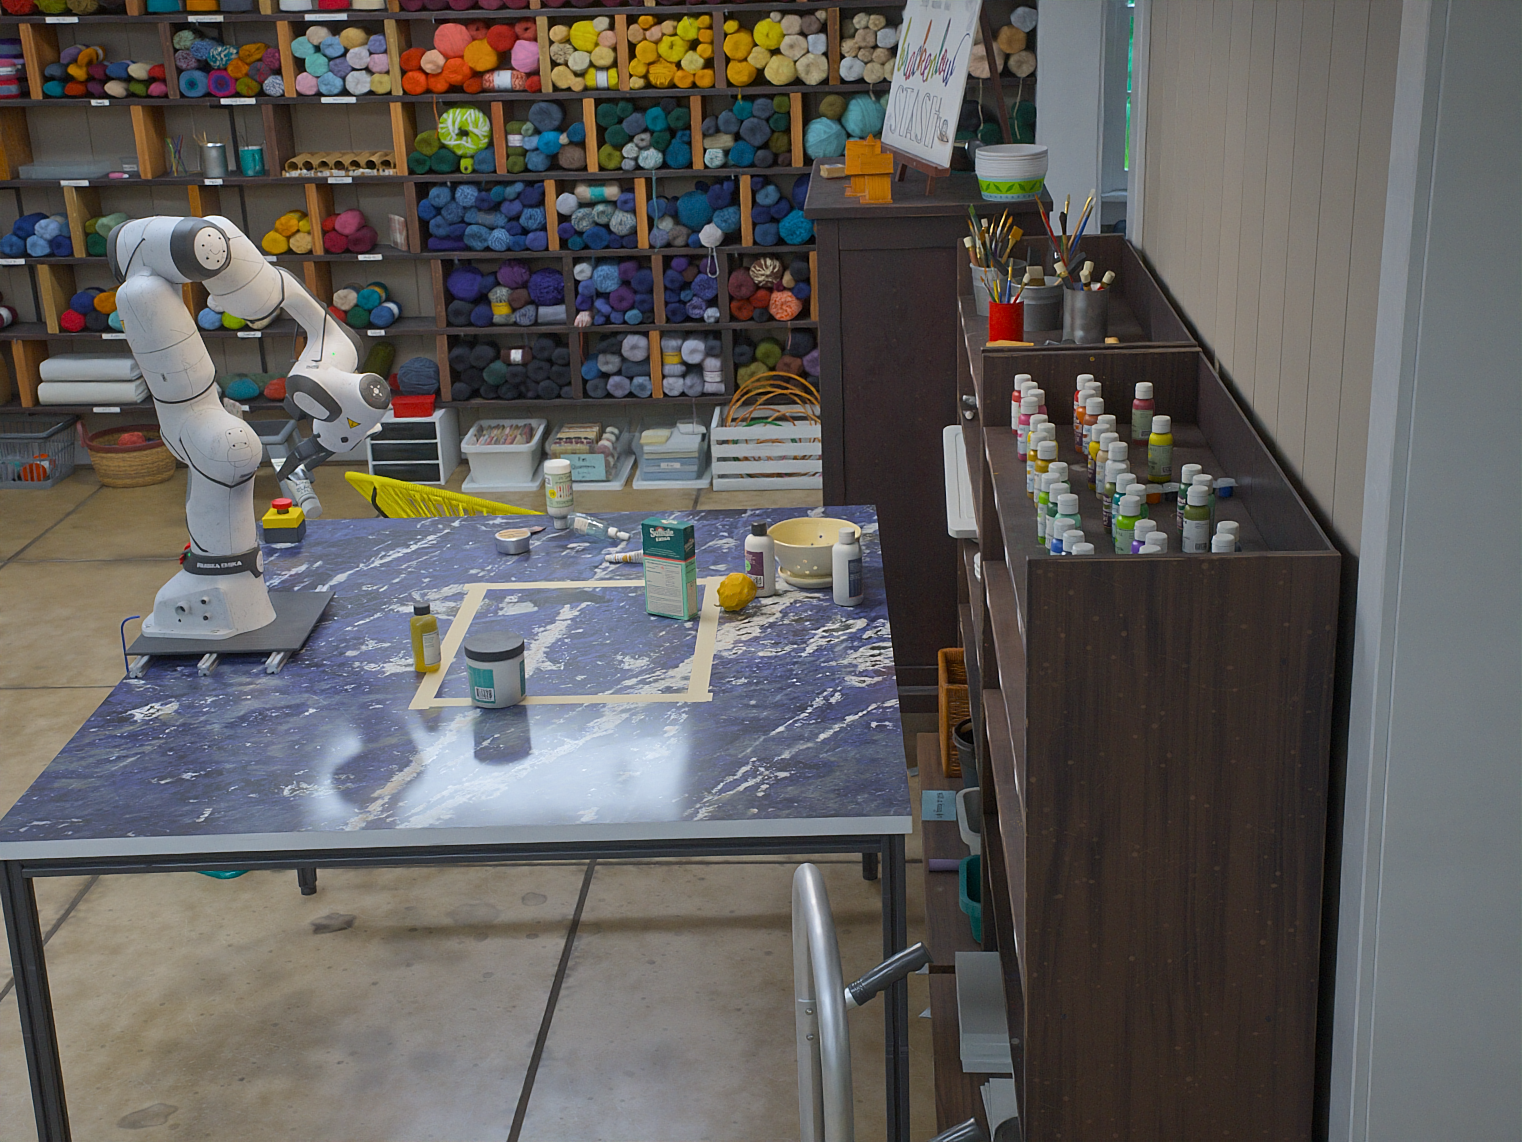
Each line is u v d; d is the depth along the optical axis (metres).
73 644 6.103
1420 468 2.217
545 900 4.472
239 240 3.515
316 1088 3.821
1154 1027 2.630
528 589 3.831
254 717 3.287
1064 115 7.132
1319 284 2.661
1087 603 2.446
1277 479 2.762
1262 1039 2.627
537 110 7.244
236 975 4.224
